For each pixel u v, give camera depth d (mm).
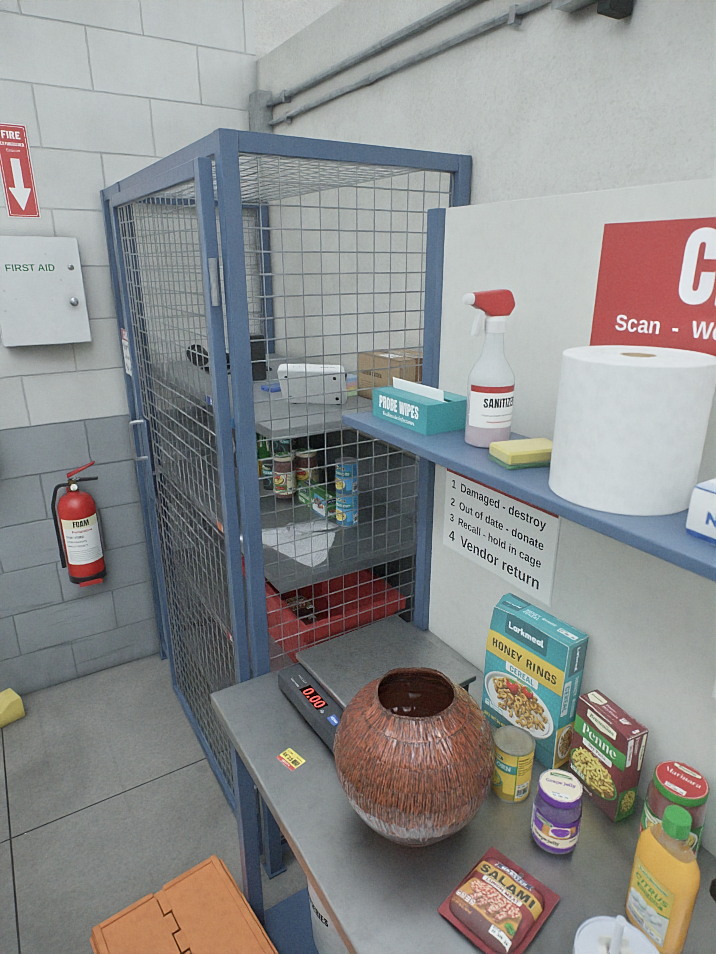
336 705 1298
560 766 1204
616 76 1207
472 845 1041
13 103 2134
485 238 1218
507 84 1438
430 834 962
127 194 1831
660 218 909
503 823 1082
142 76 2312
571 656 1109
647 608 1048
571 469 852
